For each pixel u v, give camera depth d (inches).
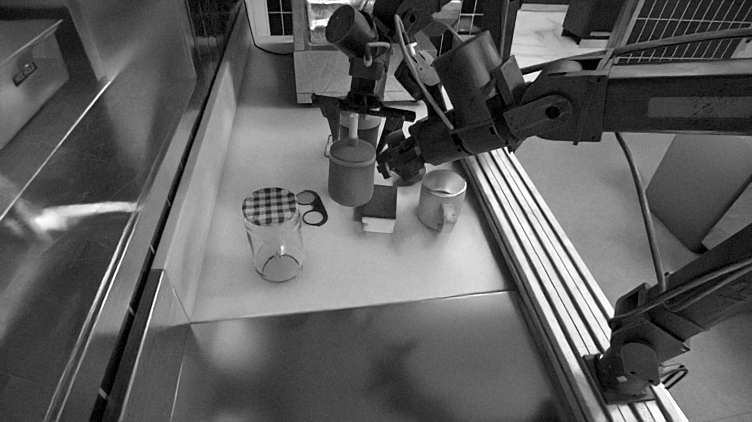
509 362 23.19
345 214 32.30
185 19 28.62
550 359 23.32
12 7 28.55
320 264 28.16
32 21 29.38
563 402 21.53
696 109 11.81
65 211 18.79
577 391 20.69
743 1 118.74
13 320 14.28
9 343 13.60
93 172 21.19
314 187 34.78
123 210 19.05
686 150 81.15
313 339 23.70
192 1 32.54
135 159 22.28
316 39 55.36
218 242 29.25
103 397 15.50
